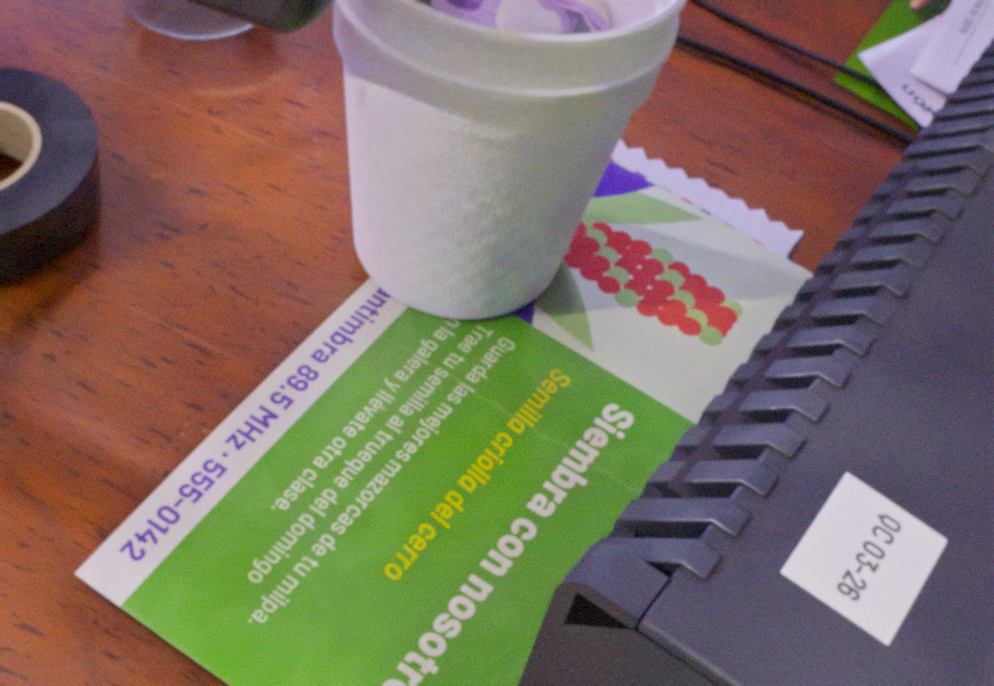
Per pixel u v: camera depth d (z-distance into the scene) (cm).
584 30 35.4
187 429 35.4
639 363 38.1
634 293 39.5
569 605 19.1
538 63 29.0
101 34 43.4
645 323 38.9
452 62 29.3
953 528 19.8
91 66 42.4
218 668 31.6
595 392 37.3
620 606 18.4
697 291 39.9
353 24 30.2
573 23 33.4
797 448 20.1
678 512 19.8
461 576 33.7
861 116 46.0
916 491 20.1
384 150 33.1
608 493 35.6
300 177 40.7
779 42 47.6
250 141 41.3
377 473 35.0
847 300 22.4
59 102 38.2
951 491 20.2
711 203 42.3
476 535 34.4
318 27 44.8
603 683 19.9
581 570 18.8
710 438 21.0
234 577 32.9
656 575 18.7
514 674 32.5
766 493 19.7
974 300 22.5
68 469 34.2
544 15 32.5
